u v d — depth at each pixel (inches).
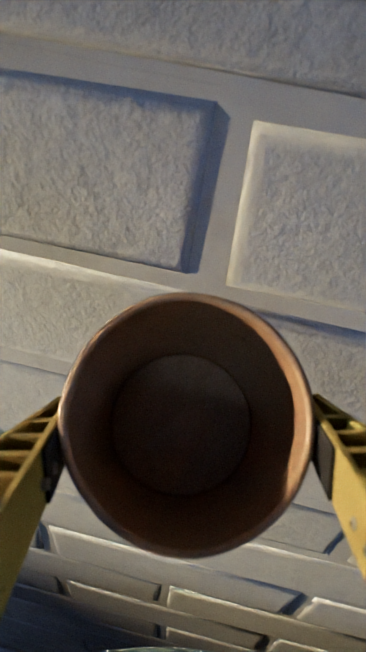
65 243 8.01
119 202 7.22
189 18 5.30
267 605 17.94
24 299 9.12
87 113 6.36
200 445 7.16
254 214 6.81
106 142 6.59
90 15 5.50
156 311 5.37
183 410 7.24
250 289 7.83
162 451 7.13
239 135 6.20
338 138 5.92
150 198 7.05
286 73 5.47
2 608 3.53
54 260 8.45
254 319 5.14
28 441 4.79
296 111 5.84
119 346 5.77
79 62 6.01
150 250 7.71
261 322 5.13
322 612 17.27
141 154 6.60
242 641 22.12
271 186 6.47
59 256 8.35
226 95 5.89
